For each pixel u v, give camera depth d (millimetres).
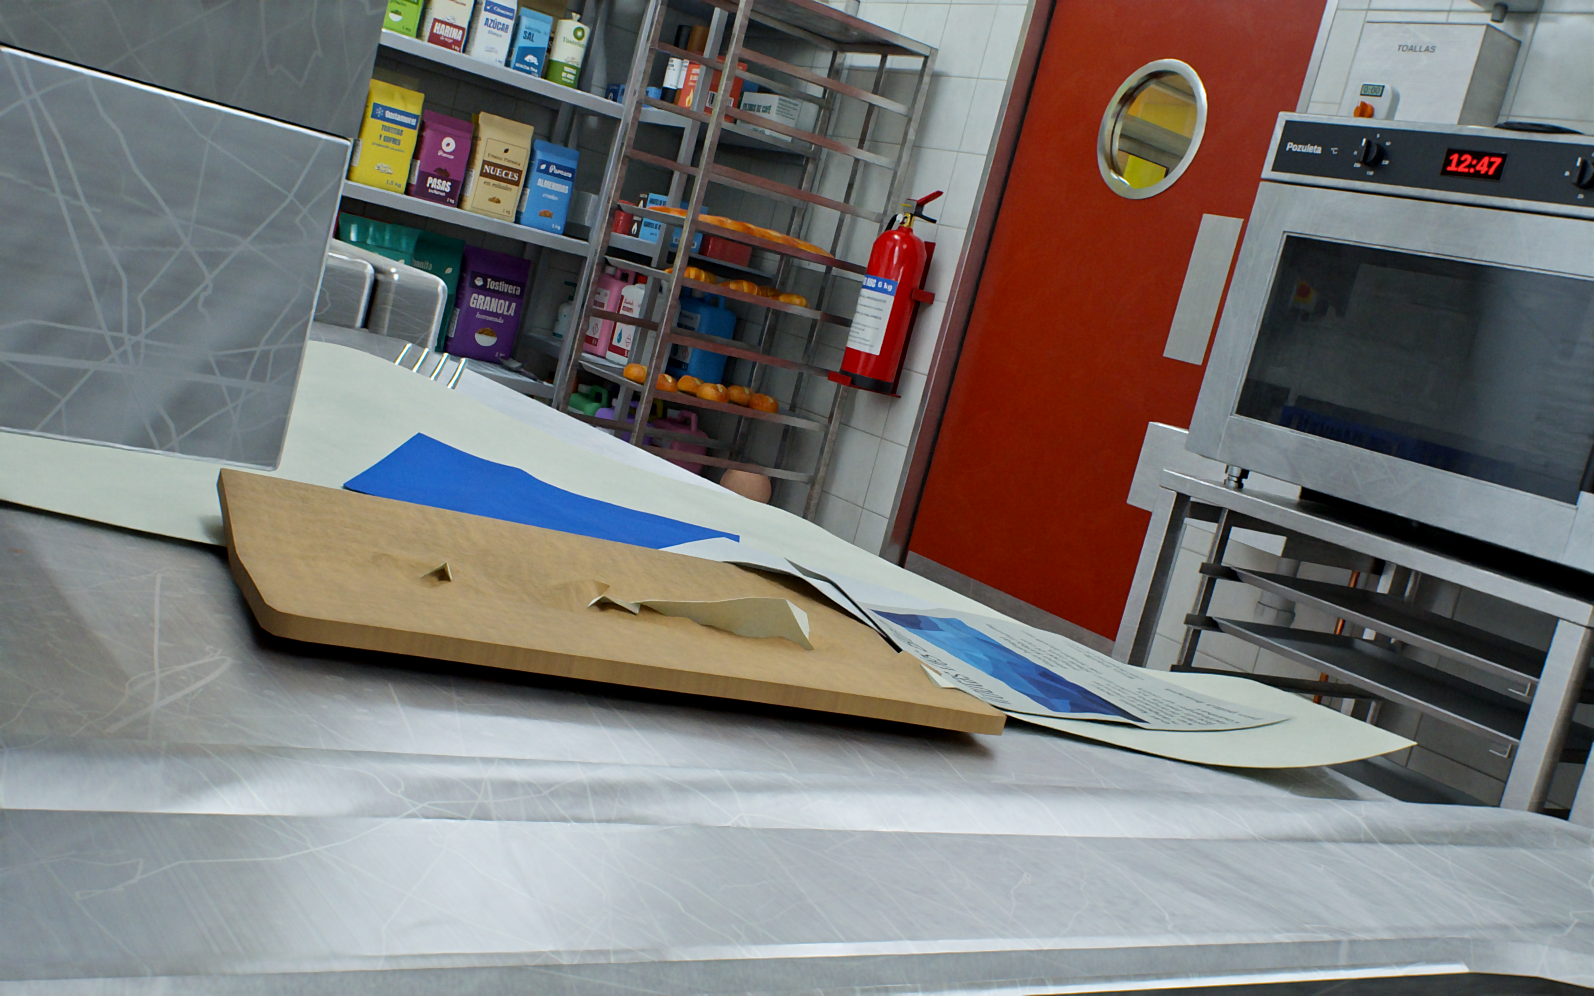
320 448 384
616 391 5566
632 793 178
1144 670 401
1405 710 3231
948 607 407
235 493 287
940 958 160
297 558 270
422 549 292
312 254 194
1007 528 4265
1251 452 2729
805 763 246
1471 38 3190
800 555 429
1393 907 216
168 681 208
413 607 254
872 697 271
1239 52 3876
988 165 4430
